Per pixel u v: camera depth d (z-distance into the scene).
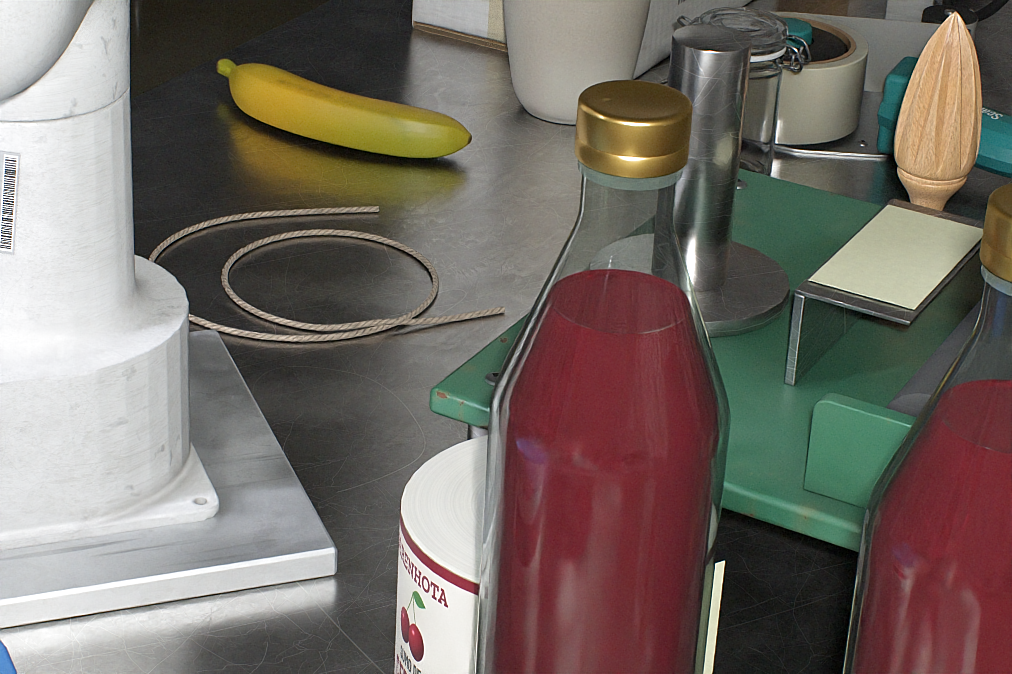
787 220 1.116
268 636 0.922
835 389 0.969
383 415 1.082
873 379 0.979
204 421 1.041
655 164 0.646
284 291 1.188
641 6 1.370
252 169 1.320
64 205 0.910
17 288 0.922
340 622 0.933
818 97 1.367
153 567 0.936
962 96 1.115
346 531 0.993
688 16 1.519
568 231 1.269
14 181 0.900
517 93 1.408
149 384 0.946
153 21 4.004
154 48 3.892
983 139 1.323
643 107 0.649
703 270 1.020
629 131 0.640
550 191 1.314
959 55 1.105
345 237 1.248
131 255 0.955
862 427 0.872
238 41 3.940
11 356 0.928
